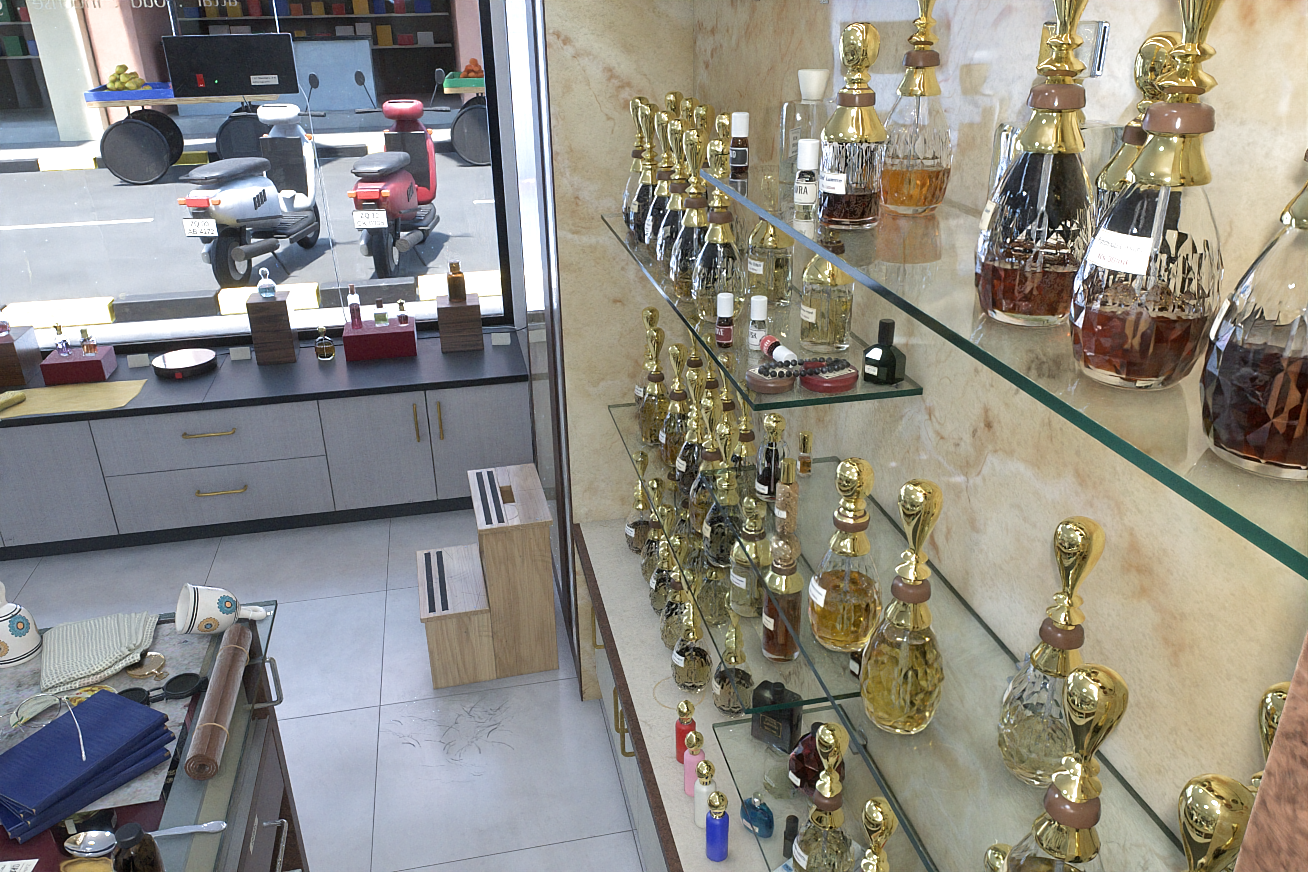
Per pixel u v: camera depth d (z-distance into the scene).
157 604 3.264
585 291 2.317
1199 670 0.809
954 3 1.077
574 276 2.297
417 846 2.326
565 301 2.316
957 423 1.164
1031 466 1.020
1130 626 0.890
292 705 2.792
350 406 3.508
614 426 2.471
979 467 1.125
